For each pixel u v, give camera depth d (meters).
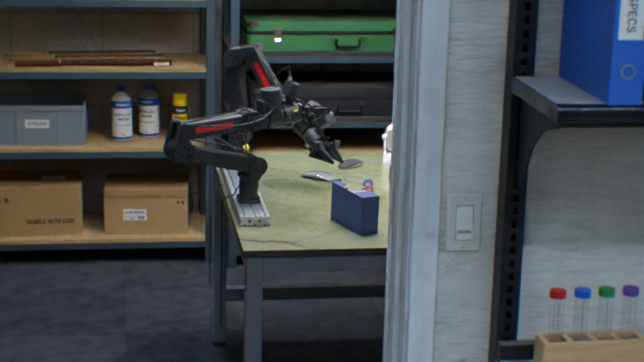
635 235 2.704
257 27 5.814
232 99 4.593
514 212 2.644
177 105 6.005
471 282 2.678
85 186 6.341
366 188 4.403
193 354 5.048
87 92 6.237
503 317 2.642
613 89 2.276
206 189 6.003
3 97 6.121
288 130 6.418
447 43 2.540
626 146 2.656
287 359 5.026
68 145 5.920
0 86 6.173
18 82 6.180
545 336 2.580
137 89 6.267
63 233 6.025
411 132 2.593
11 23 6.112
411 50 2.585
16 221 5.971
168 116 6.318
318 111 4.292
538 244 2.679
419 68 2.549
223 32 6.213
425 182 2.600
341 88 5.940
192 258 6.149
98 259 6.099
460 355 2.712
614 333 2.596
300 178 4.669
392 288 2.725
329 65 6.371
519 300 2.638
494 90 2.589
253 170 4.209
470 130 2.602
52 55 6.026
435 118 2.571
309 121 4.269
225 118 4.140
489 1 2.546
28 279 5.812
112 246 6.005
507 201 2.585
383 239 4.010
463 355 2.713
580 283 2.712
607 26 2.280
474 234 2.648
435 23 2.527
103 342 5.139
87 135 6.115
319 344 5.178
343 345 5.175
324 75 6.207
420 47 2.539
